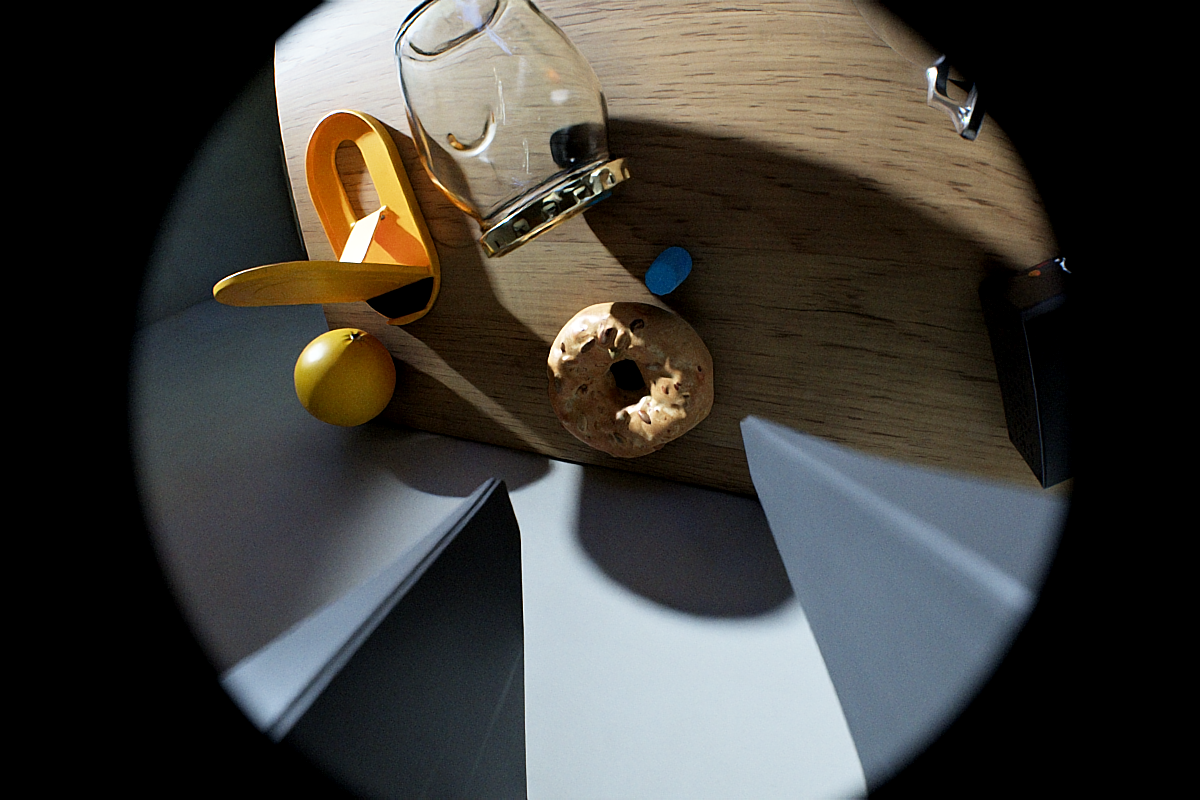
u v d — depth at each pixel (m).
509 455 0.284
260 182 0.824
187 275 0.714
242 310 0.659
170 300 0.688
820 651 0.055
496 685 0.054
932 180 0.145
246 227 0.817
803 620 0.172
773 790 0.116
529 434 0.273
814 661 0.156
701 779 0.122
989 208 0.141
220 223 0.759
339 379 0.234
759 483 0.069
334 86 0.205
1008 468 0.181
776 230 0.173
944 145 0.137
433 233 0.228
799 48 0.140
